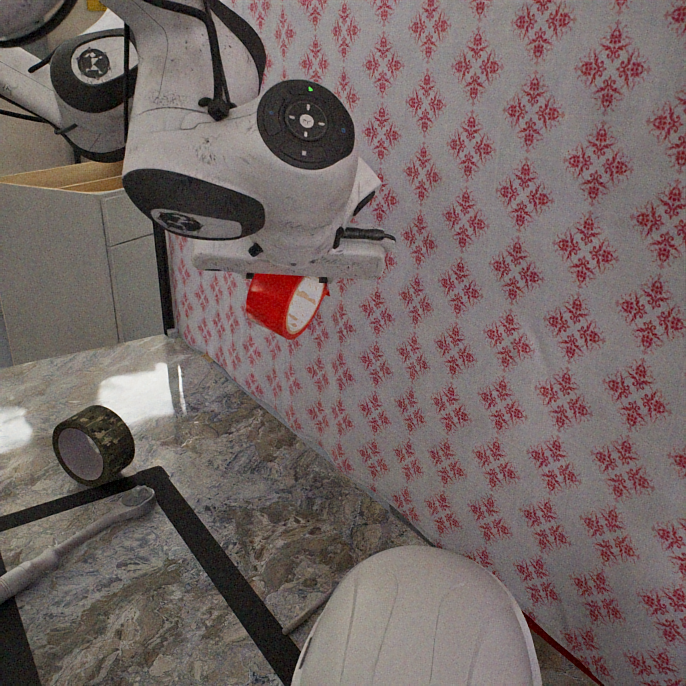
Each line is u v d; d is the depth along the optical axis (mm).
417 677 513
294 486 1019
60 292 2548
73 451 1038
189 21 500
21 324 2719
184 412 1231
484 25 646
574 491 682
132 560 868
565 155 606
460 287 751
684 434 563
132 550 886
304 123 473
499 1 627
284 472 1054
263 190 498
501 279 700
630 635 655
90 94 723
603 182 581
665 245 545
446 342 791
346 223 622
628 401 606
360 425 990
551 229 636
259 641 748
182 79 502
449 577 579
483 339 741
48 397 1283
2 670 711
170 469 1060
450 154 721
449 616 547
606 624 680
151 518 947
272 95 471
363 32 793
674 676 629
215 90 473
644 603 633
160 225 540
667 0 504
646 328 575
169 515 953
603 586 674
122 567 856
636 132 546
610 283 596
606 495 649
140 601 803
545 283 656
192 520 943
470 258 729
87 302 2499
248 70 535
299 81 482
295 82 480
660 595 618
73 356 1459
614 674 683
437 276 781
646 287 567
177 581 834
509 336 708
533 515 741
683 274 535
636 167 552
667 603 614
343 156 482
